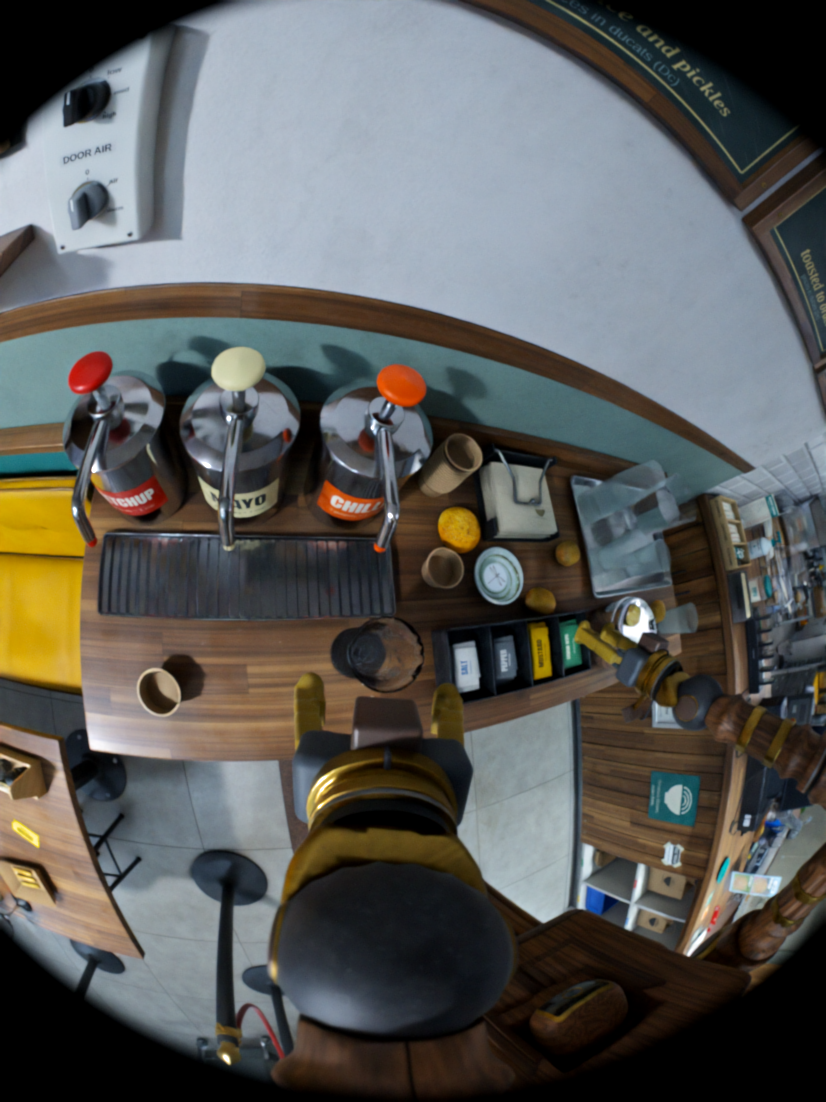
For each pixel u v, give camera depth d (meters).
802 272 0.164
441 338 0.400
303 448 0.549
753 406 0.506
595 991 0.106
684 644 1.090
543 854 1.352
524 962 0.207
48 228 0.114
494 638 0.560
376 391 0.391
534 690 0.576
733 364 0.399
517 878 1.262
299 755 0.144
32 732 0.352
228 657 0.424
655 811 1.023
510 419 0.600
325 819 0.110
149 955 0.462
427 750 0.161
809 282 0.170
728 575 0.954
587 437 0.668
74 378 0.198
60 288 0.187
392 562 0.550
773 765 0.183
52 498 0.413
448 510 0.585
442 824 0.111
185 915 0.692
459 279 0.318
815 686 1.839
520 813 1.393
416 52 0.077
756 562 1.174
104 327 0.268
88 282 0.202
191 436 0.302
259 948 0.736
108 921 0.228
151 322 0.292
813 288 0.174
